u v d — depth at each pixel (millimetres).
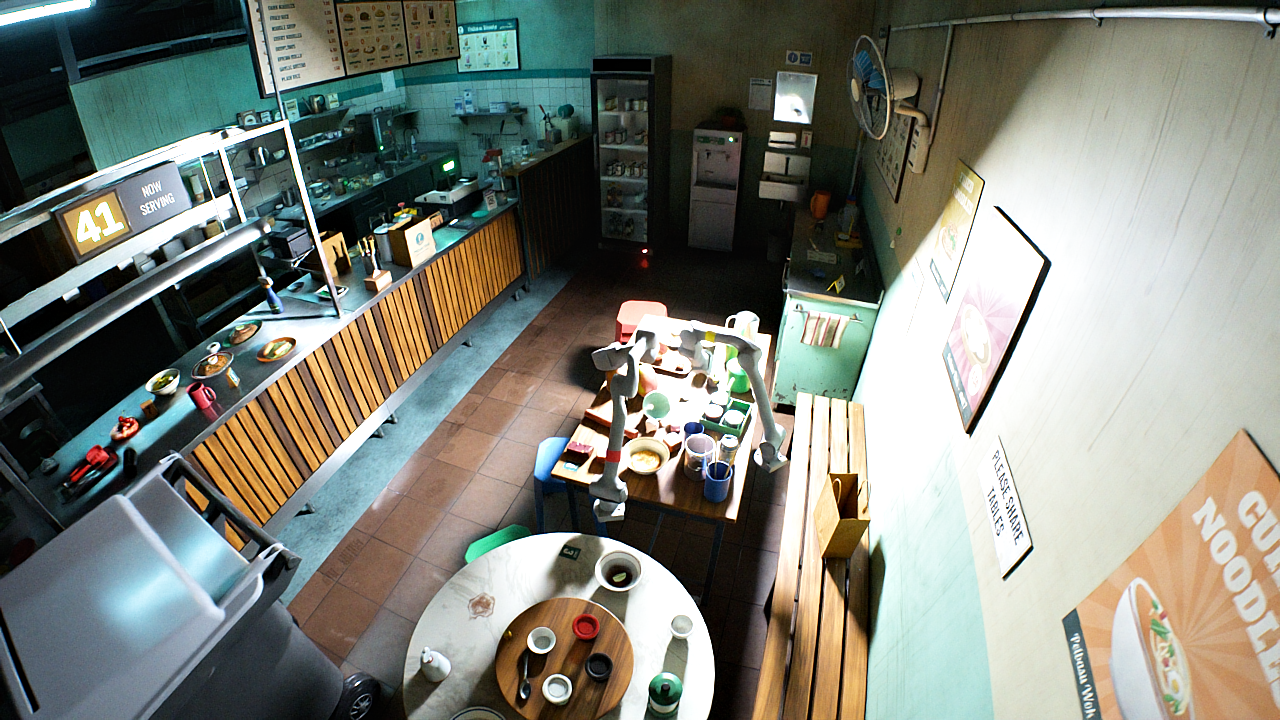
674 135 4832
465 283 3383
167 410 1709
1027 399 865
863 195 3577
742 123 4561
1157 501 451
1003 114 1109
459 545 2272
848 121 4232
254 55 1792
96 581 829
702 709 1073
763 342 2441
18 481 935
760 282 4578
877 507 1818
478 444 2856
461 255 3276
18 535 1034
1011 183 1052
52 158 3524
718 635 1916
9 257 5507
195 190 3124
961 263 1371
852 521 1612
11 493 1196
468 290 3434
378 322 2617
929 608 1086
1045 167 878
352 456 2724
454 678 1119
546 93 4965
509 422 3020
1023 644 652
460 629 1240
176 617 824
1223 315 387
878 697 1209
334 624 1853
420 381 3073
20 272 3856
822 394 2900
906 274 2034
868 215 3245
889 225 2515
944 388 1367
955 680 832
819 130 4366
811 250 3022
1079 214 740
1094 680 453
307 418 2216
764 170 4736
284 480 2085
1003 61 1101
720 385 2164
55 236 3752
